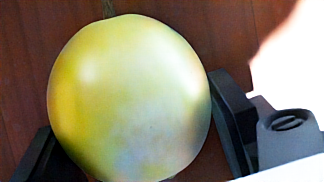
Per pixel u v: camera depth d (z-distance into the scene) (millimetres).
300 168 59
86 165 113
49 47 147
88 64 105
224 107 104
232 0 139
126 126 102
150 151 106
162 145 106
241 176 104
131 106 102
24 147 155
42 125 153
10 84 151
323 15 138
